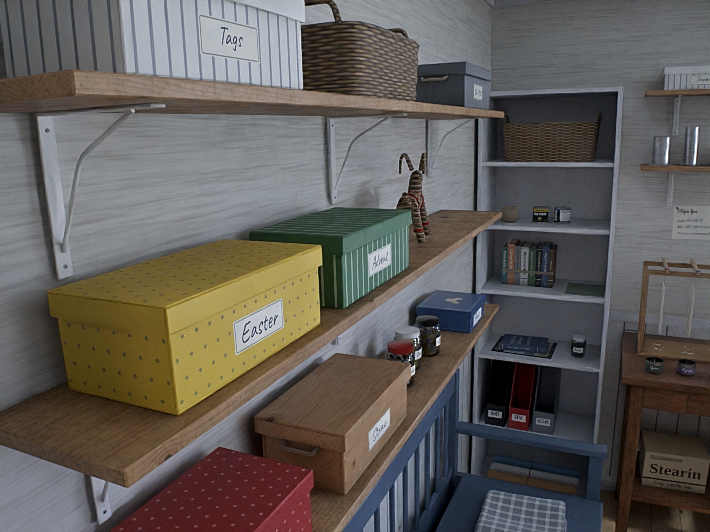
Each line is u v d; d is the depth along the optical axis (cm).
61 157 68.2
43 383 68.0
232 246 86.7
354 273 98.5
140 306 58.4
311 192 124.8
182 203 88.3
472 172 255.0
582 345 264.9
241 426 106.8
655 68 246.3
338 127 134.2
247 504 80.2
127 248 78.9
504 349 277.9
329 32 95.5
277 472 87.8
